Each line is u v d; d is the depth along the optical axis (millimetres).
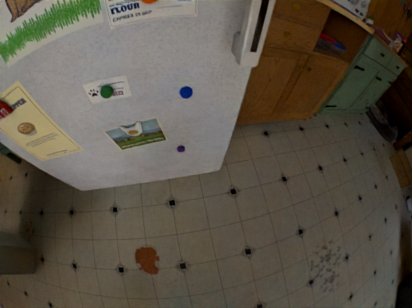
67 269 550
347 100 948
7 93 137
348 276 552
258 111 893
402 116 980
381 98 1279
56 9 88
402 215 684
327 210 778
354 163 941
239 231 737
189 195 819
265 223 756
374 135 1119
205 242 709
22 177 772
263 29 156
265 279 614
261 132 1024
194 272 636
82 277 548
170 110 338
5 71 104
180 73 258
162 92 288
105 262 616
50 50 134
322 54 535
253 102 814
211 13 168
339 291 514
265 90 741
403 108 933
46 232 627
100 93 235
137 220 742
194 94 311
